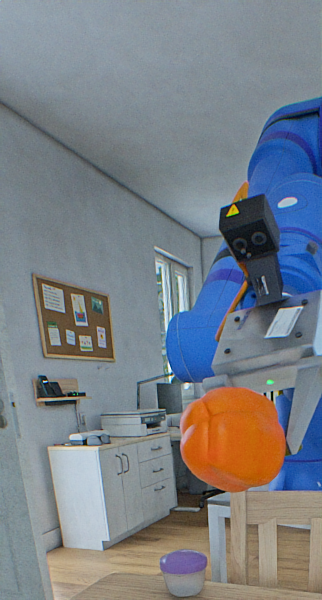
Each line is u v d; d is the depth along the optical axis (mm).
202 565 763
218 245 5200
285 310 435
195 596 787
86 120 2837
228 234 393
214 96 2645
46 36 2126
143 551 3346
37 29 2080
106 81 2475
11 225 2797
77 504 3310
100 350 3736
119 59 2307
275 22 2094
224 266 680
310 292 435
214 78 2484
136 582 851
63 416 3432
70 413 3501
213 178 3726
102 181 3543
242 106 2752
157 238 4379
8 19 2012
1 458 1889
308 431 1244
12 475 1901
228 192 4010
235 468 335
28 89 2508
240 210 382
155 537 3655
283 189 507
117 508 3387
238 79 2499
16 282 2886
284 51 2288
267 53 2300
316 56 2329
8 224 2775
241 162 3466
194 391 5598
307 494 1009
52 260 3151
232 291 658
